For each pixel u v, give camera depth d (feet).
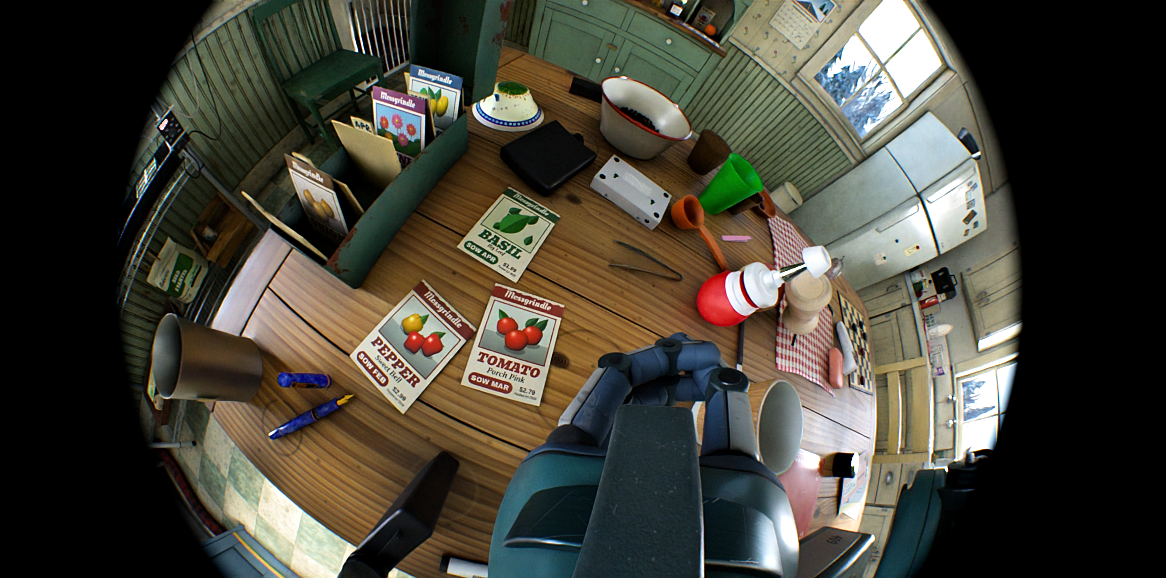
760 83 4.072
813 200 5.422
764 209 1.671
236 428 0.377
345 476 0.505
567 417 0.243
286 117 2.427
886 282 4.048
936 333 2.564
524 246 0.962
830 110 3.483
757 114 4.715
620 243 1.097
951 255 2.518
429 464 0.544
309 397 0.551
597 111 1.480
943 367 2.103
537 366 0.817
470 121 1.142
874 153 3.465
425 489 0.386
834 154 4.276
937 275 2.787
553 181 1.035
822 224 4.921
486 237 0.930
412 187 0.799
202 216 1.374
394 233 0.817
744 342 1.136
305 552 1.199
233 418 0.384
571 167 1.097
